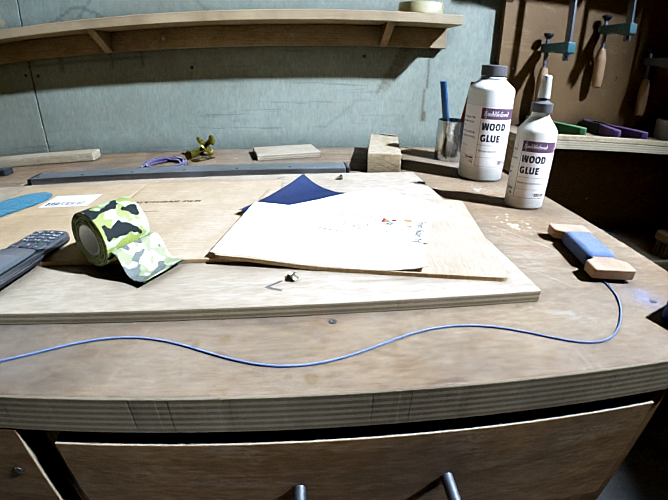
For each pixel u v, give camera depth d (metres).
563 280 0.363
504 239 0.450
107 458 0.259
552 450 0.291
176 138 0.925
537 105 0.489
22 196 0.550
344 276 0.348
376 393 0.243
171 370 0.255
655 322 0.297
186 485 0.277
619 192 1.045
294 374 0.254
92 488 0.276
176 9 0.797
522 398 0.257
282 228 0.427
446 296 0.318
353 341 0.285
